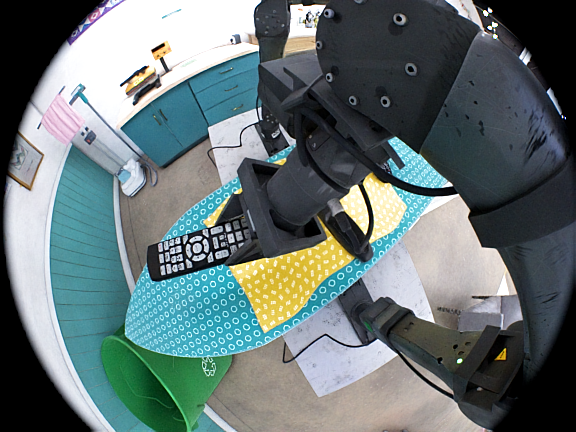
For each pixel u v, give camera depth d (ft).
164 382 1.040
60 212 1.478
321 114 0.375
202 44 3.180
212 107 4.184
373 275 1.307
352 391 2.876
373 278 1.299
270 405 2.764
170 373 1.269
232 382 2.985
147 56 2.263
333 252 1.152
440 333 0.381
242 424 2.422
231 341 0.961
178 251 0.596
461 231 4.172
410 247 4.065
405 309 0.662
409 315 0.616
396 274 1.302
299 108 0.263
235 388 2.922
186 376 1.493
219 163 1.643
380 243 1.169
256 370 3.147
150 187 4.696
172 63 3.141
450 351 0.277
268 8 0.423
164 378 1.114
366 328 0.960
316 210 0.475
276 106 0.385
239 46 3.230
